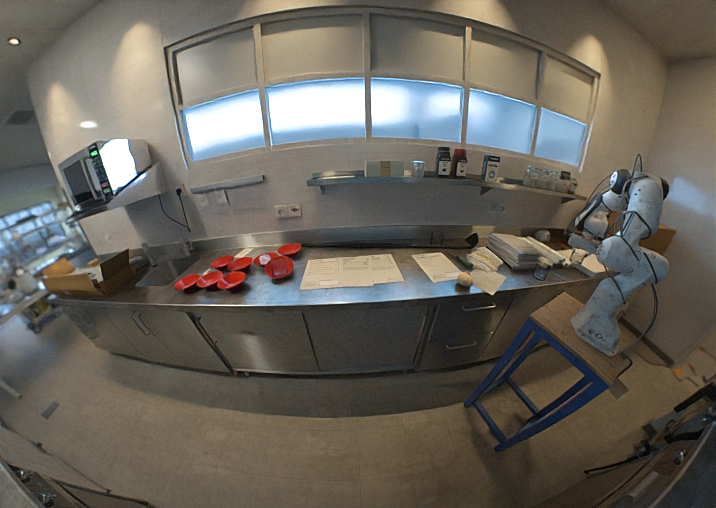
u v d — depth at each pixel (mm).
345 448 948
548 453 721
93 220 1109
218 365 1179
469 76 866
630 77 628
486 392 1069
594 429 725
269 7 606
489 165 1049
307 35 749
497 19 634
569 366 1185
